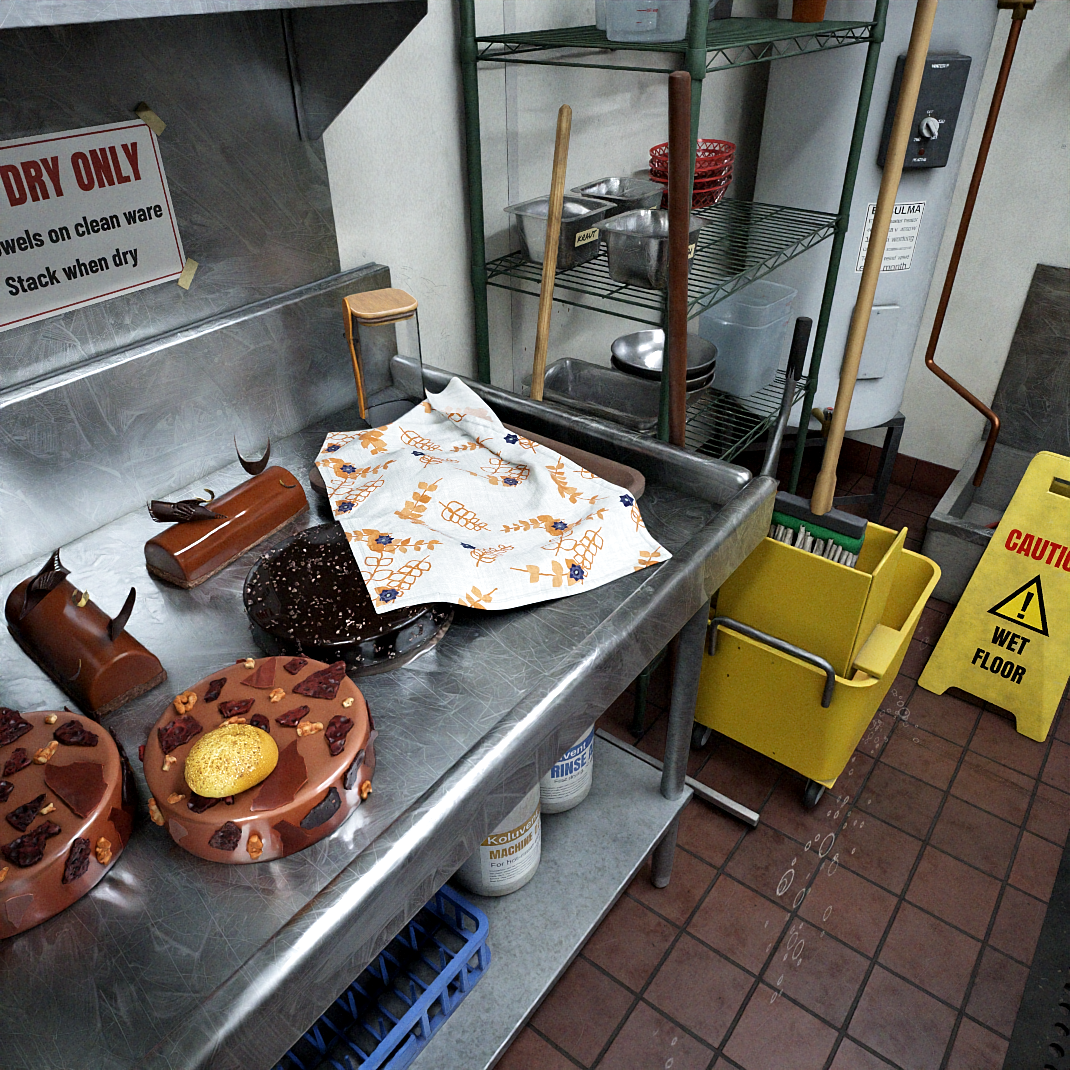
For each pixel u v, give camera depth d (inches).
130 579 41.05
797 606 60.84
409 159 55.05
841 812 69.82
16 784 27.86
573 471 47.71
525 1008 46.41
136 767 31.45
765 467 65.24
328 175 50.42
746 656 65.47
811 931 61.28
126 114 39.87
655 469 47.71
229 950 25.57
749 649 64.89
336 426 54.20
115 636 34.10
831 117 76.05
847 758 67.57
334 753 28.72
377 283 54.83
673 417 46.70
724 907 62.96
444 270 61.33
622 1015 56.55
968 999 57.01
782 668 63.75
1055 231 88.17
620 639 34.31
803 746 66.55
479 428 50.58
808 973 58.72
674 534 43.76
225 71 43.03
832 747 64.99
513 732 30.00
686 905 63.14
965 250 94.36
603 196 63.81
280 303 49.46
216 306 47.36
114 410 43.28
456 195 59.67
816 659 59.89
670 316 42.77
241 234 47.05
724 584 64.13
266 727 29.74
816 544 60.42
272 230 48.57
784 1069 53.59
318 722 29.76
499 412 53.36
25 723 29.93
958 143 77.88
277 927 26.19
